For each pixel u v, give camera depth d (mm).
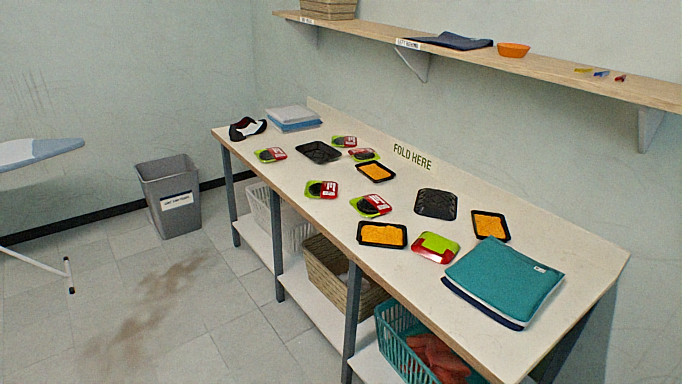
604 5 1119
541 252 1382
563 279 1261
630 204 1212
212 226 2904
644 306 1261
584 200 1326
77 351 1923
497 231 1459
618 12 1097
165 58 2701
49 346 1938
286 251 2348
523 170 1481
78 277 2371
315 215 1521
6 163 1813
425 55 1656
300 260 2288
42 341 1960
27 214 2586
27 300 2189
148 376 1829
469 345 1018
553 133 1348
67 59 2355
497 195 1586
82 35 2349
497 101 1488
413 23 1709
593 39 1167
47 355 1893
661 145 1103
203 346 1991
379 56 1942
